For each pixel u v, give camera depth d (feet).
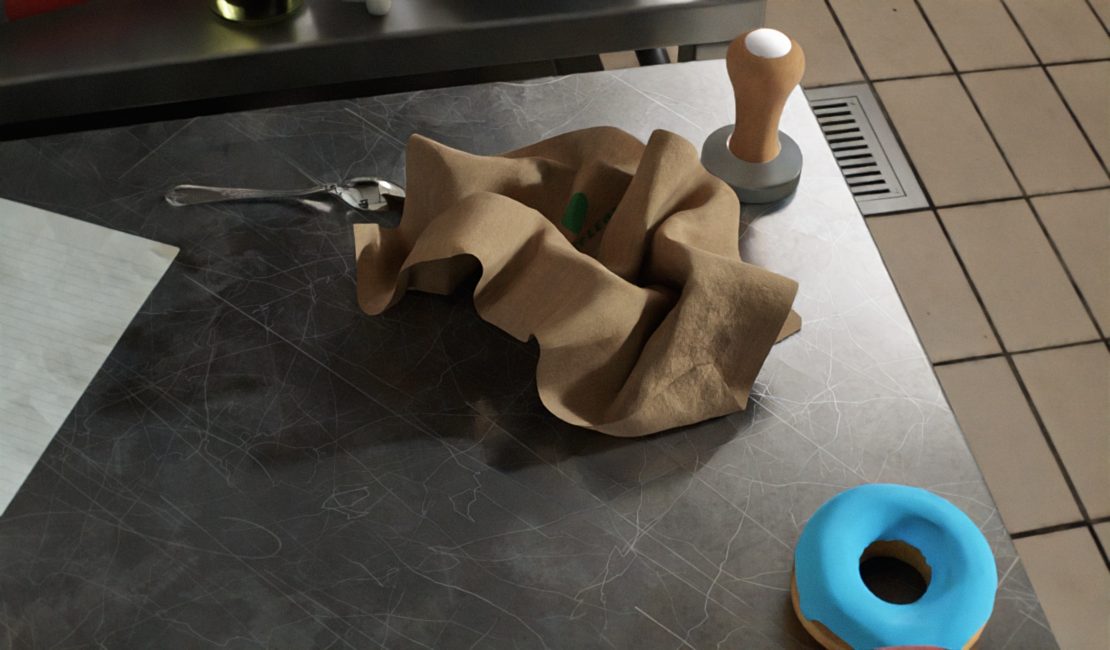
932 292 7.227
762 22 3.905
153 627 2.721
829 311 3.228
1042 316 7.161
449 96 3.589
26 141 3.460
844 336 3.188
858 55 8.246
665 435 3.021
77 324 3.136
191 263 3.250
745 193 3.393
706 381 2.968
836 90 8.065
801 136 3.548
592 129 3.342
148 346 3.110
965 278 7.290
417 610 2.765
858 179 7.669
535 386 3.083
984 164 7.770
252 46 3.678
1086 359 7.011
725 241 3.264
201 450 2.960
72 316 3.148
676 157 3.185
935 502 2.794
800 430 3.038
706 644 2.743
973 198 7.618
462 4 3.795
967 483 2.973
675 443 3.010
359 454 2.968
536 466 2.966
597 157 3.273
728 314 3.025
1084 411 6.826
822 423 3.051
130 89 3.668
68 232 3.290
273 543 2.839
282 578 2.795
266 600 2.765
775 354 3.153
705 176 3.305
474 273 3.259
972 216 7.542
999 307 7.186
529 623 2.758
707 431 3.030
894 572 2.846
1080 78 8.213
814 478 2.970
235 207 3.353
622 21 3.821
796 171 3.419
